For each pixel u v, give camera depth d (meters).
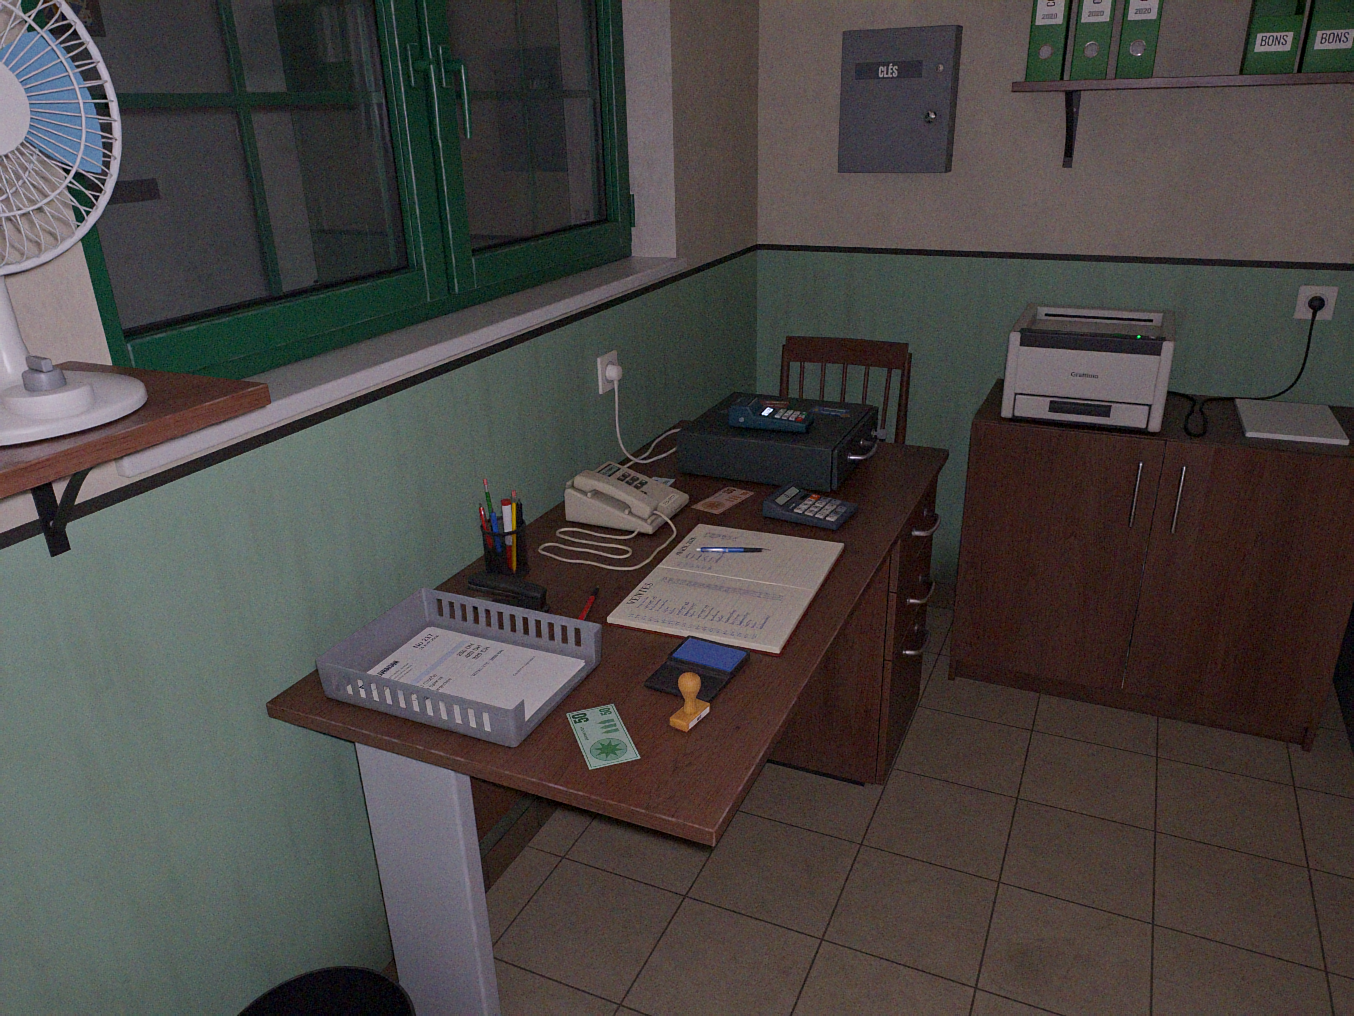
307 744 1.568
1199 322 2.635
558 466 2.154
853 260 2.955
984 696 2.773
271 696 1.483
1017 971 1.905
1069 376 2.416
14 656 1.118
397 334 1.776
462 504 1.853
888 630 2.214
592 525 2.050
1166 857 2.176
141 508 1.238
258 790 1.487
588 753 1.332
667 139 2.438
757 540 1.928
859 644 2.256
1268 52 2.124
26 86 0.798
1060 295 2.753
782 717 1.399
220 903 1.450
